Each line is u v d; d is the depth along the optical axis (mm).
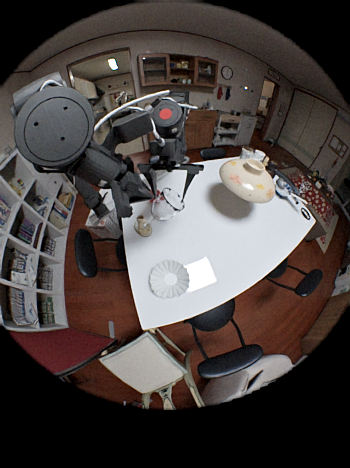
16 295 286
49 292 598
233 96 1757
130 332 631
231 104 1914
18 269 471
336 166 1117
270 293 726
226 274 370
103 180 142
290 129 2267
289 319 475
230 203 574
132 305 792
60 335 335
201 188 648
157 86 1424
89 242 544
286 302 611
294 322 422
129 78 3402
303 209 513
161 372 223
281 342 332
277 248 399
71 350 226
